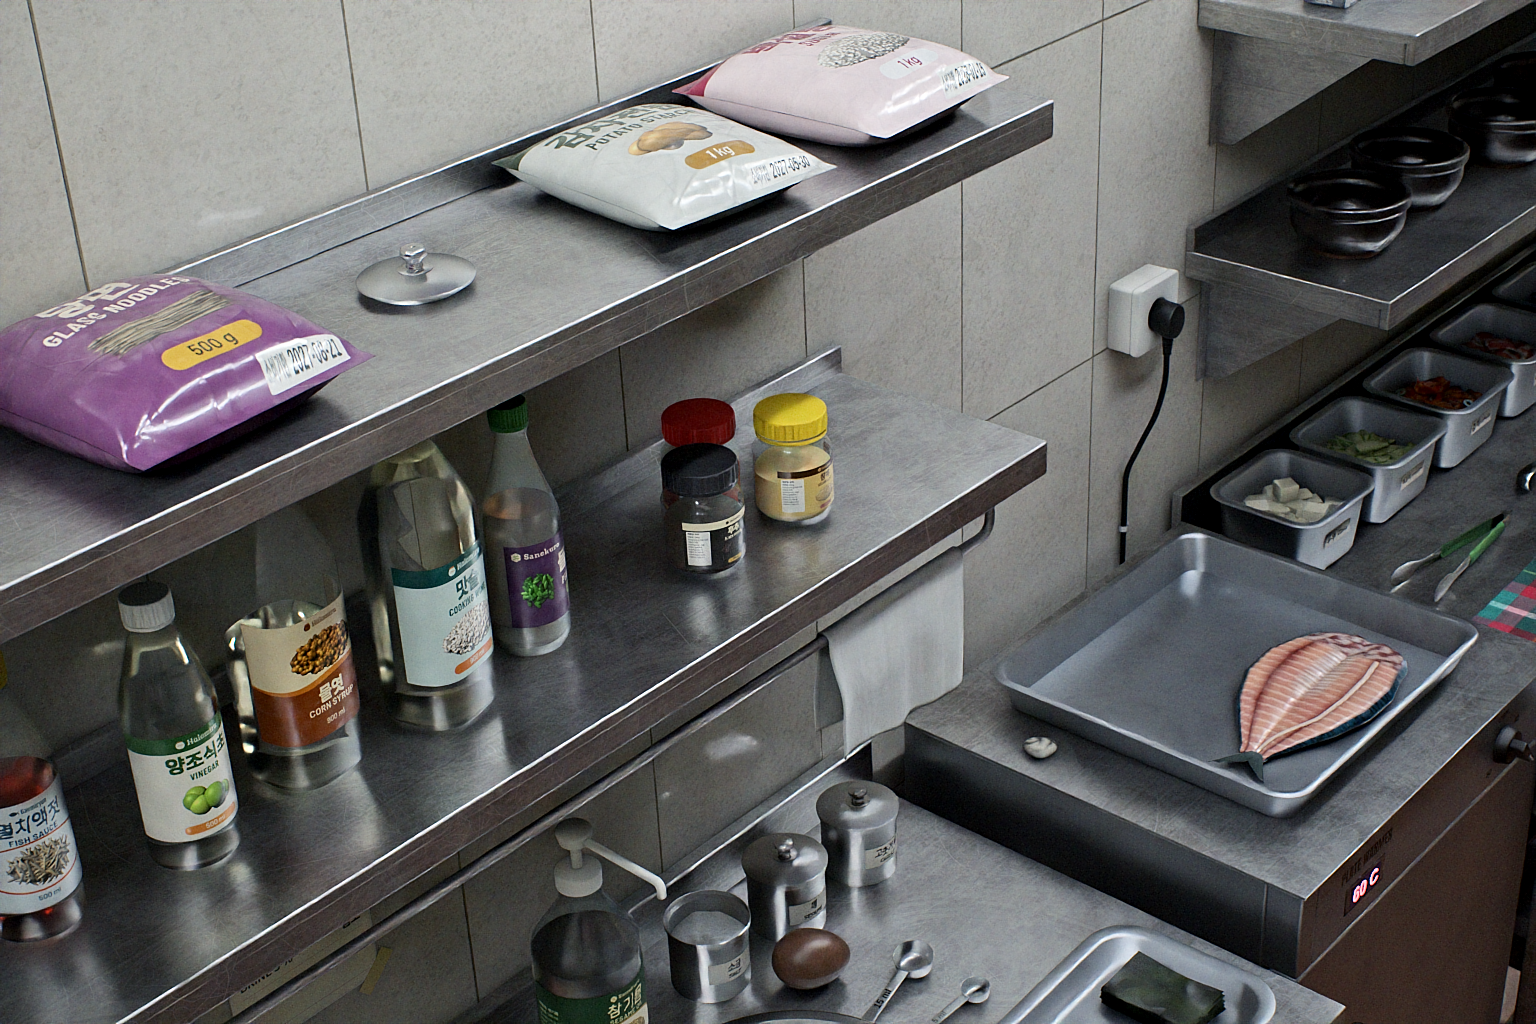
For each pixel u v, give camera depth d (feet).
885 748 8.322
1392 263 8.682
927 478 6.701
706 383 6.920
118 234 5.176
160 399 4.490
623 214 5.575
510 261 5.487
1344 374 10.235
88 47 4.974
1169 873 7.545
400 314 5.235
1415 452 9.547
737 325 6.949
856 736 6.676
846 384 7.287
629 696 5.747
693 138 5.675
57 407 4.551
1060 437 8.603
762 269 5.603
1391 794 7.625
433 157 5.821
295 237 5.512
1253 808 7.573
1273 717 7.961
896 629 6.672
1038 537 8.702
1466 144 9.108
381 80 5.618
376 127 5.650
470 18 5.775
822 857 7.421
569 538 6.481
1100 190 8.293
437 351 5.044
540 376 5.121
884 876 7.695
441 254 5.464
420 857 5.299
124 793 5.475
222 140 5.314
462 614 5.489
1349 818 7.520
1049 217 8.089
